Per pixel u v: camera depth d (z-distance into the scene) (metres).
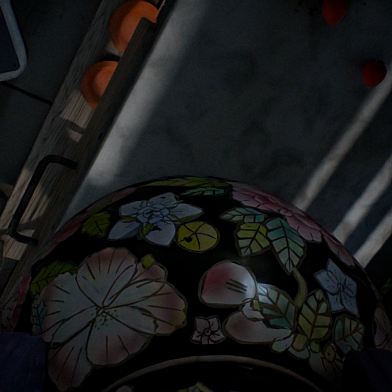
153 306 0.119
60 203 0.595
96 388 0.118
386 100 0.549
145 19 0.560
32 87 1.331
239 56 0.485
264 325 0.120
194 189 0.151
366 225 0.635
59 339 0.123
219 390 0.106
